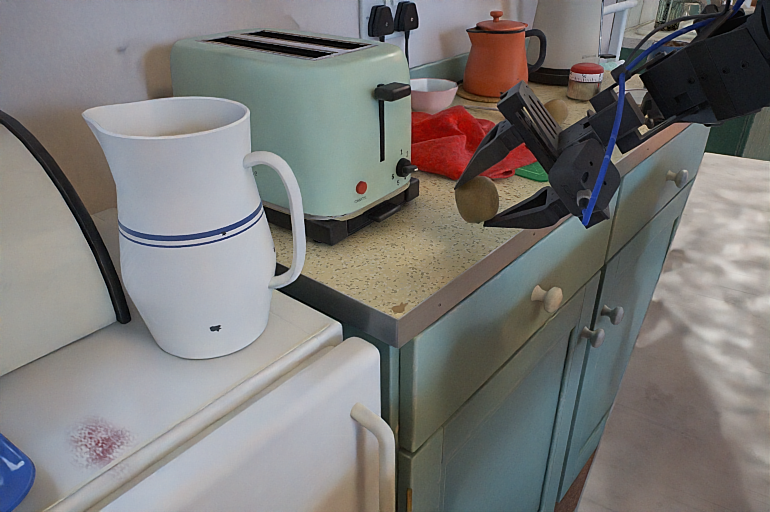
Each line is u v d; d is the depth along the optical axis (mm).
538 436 1052
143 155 411
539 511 1213
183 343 490
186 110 501
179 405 460
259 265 485
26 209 498
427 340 593
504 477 969
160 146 407
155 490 394
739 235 794
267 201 679
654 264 1357
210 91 664
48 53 695
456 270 616
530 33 1217
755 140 1975
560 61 1291
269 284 506
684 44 1217
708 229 810
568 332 970
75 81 727
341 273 611
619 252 1059
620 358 1390
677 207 1314
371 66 618
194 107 500
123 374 492
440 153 839
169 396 468
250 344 525
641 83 1318
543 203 606
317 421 482
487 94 1195
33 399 467
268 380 496
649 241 1210
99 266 529
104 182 793
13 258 482
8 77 672
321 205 640
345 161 622
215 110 498
